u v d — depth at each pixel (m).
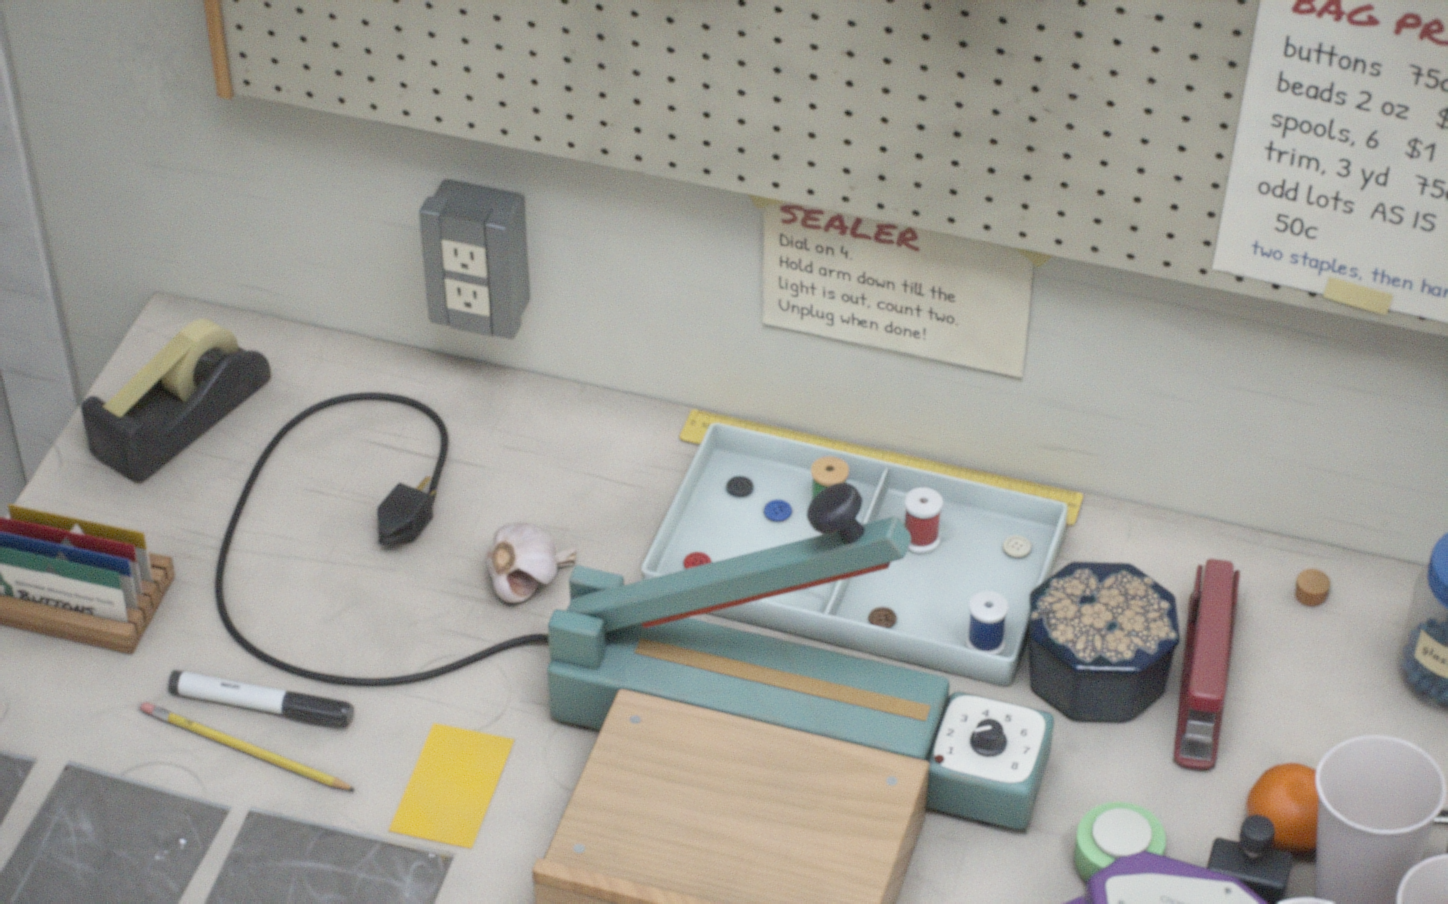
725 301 2.227
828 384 2.254
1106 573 2.098
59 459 2.271
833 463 2.202
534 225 2.232
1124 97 1.933
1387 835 1.850
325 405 2.308
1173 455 2.196
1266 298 2.013
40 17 2.237
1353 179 1.920
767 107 2.031
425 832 2.015
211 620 2.153
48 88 2.288
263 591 2.174
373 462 2.269
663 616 2.008
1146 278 2.086
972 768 1.991
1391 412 2.102
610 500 2.240
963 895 1.978
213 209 2.326
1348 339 2.068
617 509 2.234
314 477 2.258
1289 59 1.870
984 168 2.010
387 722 2.085
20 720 2.085
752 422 2.295
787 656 2.048
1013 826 2.006
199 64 2.221
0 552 2.112
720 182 2.092
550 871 1.901
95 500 2.240
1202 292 2.079
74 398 2.523
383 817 2.025
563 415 2.306
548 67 2.066
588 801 1.957
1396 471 2.139
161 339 2.368
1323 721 2.085
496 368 2.343
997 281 2.126
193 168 2.301
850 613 2.155
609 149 2.102
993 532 2.212
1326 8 1.834
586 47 2.043
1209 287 2.074
